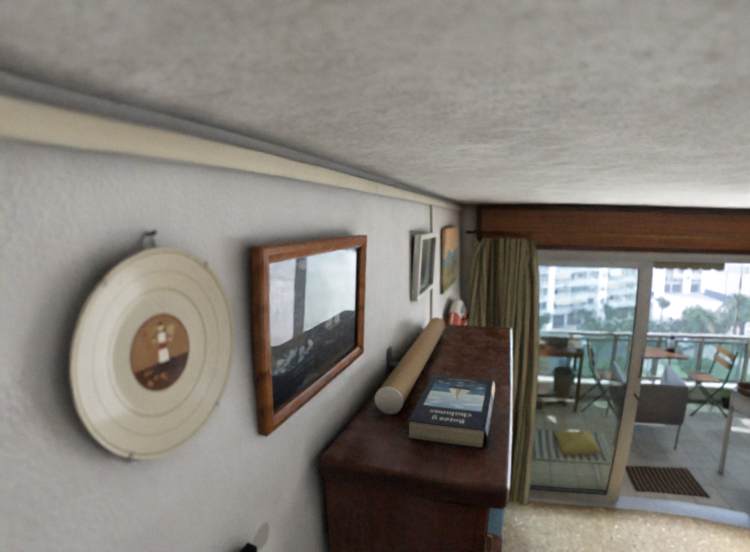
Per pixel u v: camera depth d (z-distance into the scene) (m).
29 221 0.243
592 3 0.171
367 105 0.385
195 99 0.329
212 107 0.360
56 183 0.262
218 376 0.443
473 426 0.696
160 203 0.372
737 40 0.193
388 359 1.148
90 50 0.204
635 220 2.358
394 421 0.811
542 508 2.746
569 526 2.502
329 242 0.690
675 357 3.911
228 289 0.482
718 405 3.733
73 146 0.262
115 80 0.256
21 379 0.237
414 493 0.616
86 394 0.275
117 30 0.186
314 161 0.693
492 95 0.345
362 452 0.692
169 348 0.377
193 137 0.391
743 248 2.115
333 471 0.664
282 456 0.600
